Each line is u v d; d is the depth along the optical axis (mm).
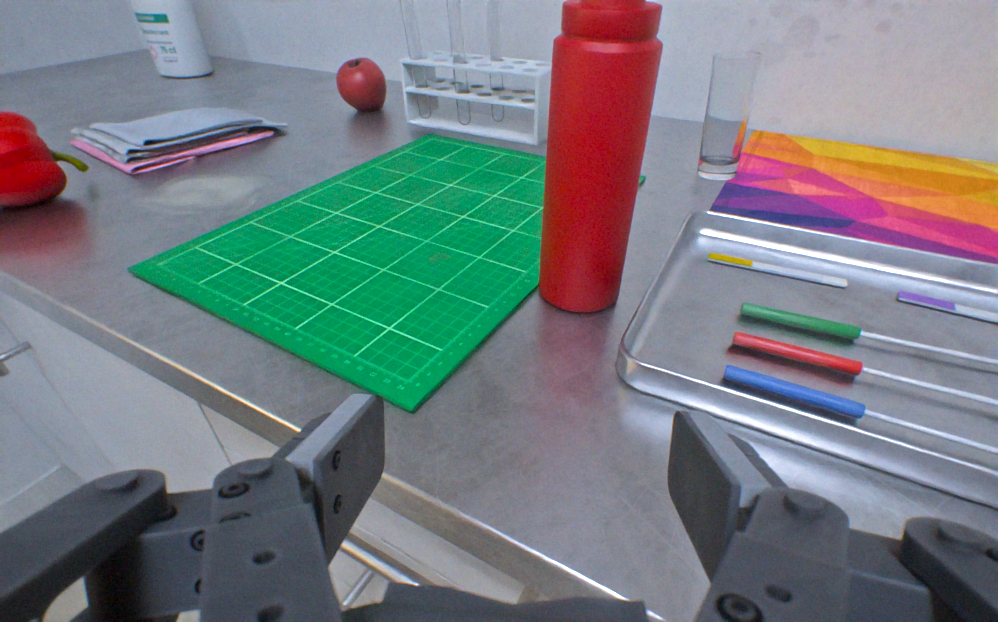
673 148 579
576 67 246
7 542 65
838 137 598
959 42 507
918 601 69
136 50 1134
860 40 543
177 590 78
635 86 248
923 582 70
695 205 460
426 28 782
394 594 61
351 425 105
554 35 695
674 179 508
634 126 261
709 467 97
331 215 443
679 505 115
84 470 1052
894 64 540
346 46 873
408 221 432
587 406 268
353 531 420
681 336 308
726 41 602
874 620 72
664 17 620
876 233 413
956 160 538
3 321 660
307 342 306
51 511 72
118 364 501
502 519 217
